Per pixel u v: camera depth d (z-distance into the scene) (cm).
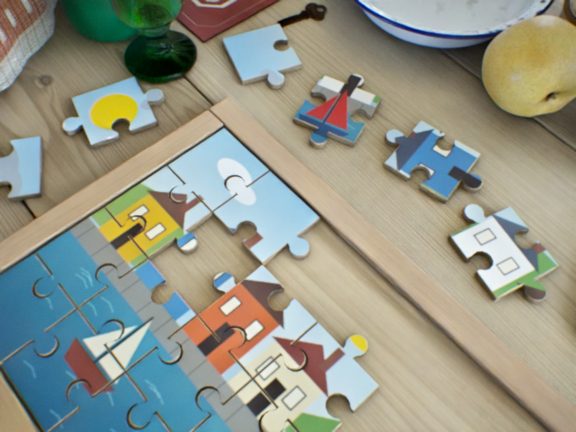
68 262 41.3
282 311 39.6
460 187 46.4
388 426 36.4
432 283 40.6
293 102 50.9
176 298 40.0
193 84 52.1
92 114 49.1
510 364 37.7
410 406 37.0
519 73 45.1
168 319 39.2
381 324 39.8
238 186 44.9
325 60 53.6
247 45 53.6
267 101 50.9
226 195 44.4
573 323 40.6
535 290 41.2
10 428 35.3
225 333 38.8
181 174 45.4
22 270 41.0
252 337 38.6
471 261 43.0
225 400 36.5
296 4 57.5
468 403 37.2
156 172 45.8
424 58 53.9
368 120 49.9
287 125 49.5
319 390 36.9
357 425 36.4
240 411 36.2
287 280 41.5
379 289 41.2
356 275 41.7
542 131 49.5
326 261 42.3
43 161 47.2
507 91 46.3
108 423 35.7
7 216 44.5
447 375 38.1
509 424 36.5
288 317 39.4
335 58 53.7
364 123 48.9
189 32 55.3
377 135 49.1
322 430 35.6
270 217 43.5
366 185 46.4
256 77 51.6
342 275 41.7
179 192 44.5
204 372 37.4
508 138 49.1
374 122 49.8
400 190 46.2
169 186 44.8
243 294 40.2
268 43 53.7
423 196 46.0
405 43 54.9
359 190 46.2
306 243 42.4
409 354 38.8
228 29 55.6
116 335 38.6
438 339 39.3
